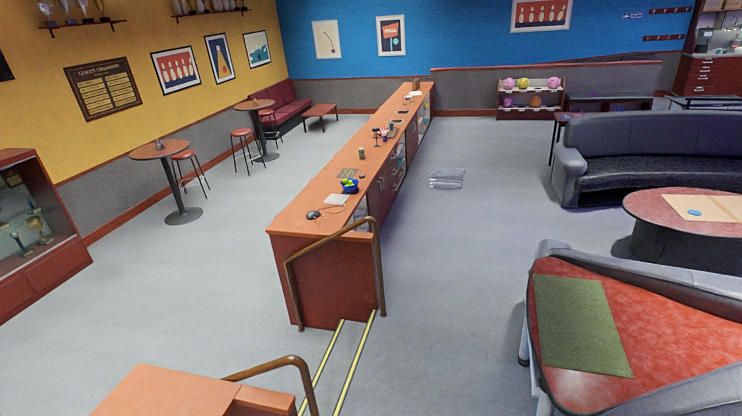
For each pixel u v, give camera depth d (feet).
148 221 18.472
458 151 20.471
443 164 19.078
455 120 25.440
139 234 17.423
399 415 7.821
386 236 13.723
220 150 24.964
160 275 14.530
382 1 28.236
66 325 12.505
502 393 8.072
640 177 13.340
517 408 7.760
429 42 28.722
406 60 29.762
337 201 11.226
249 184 21.448
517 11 26.315
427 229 13.922
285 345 11.060
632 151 14.564
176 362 10.821
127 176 18.528
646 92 22.416
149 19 19.220
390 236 13.703
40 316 12.993
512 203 15.114
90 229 16.913
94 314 12.872
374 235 9.082
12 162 12.768
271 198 19.657
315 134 28.716
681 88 24.777
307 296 10.972
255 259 14.976
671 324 6.143
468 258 12.228
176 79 21.073
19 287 13.135
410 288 11.187
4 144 13.705
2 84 13.549
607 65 22.508
